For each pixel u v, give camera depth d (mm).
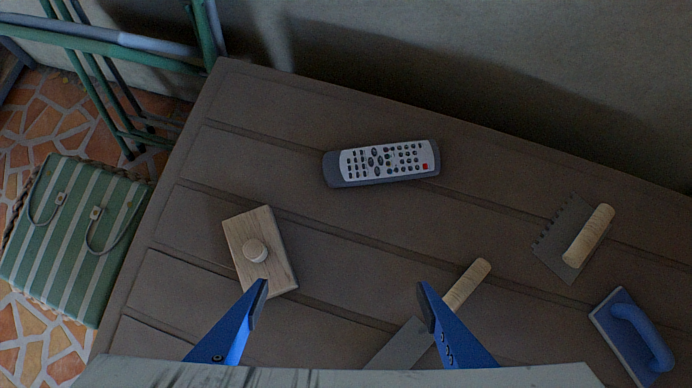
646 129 693
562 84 676
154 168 1237
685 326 534
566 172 610
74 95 1327
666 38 495
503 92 759
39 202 791
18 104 1331
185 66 749
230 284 575
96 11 917
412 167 595
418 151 601
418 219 595
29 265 751
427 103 885
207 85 672
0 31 575
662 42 505
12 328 1098
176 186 619
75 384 68
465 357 121
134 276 583
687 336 533
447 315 148
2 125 1308
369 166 596
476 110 847
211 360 117
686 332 535
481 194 603
